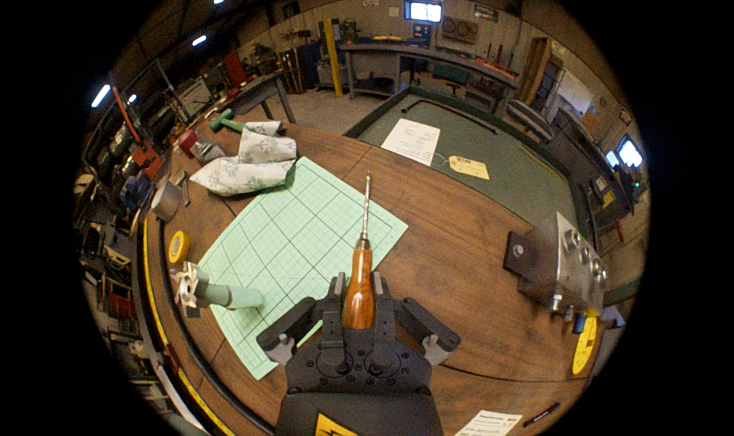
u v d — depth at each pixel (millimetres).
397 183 238
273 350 68
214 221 232
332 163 269
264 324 147
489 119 484
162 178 387
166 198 225
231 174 211
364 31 2988
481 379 88
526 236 169
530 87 1380
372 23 2654
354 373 57
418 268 177
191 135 341
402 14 2091
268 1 2133
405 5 1796
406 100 581
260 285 173
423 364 59
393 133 456
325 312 97
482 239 184
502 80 893
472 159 390
